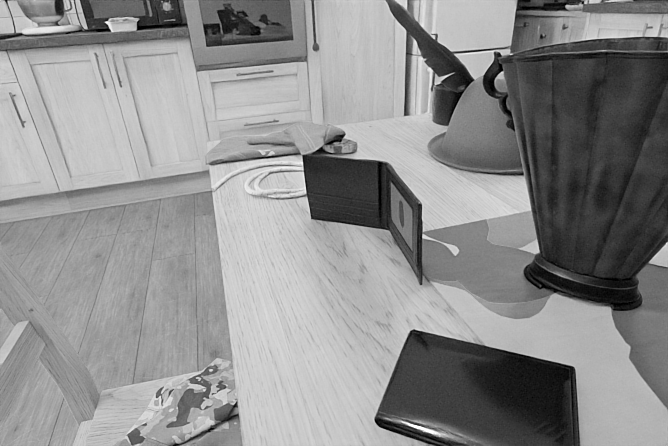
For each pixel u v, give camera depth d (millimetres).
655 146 289
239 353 344
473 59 2536
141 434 598
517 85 335
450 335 350
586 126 306
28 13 2065
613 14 2104
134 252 1984
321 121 2540
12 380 516
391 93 2597
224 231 530
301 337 357
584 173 325
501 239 474
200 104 2304
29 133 2134
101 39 2015
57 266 1908
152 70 2175
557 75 303
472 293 392
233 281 434
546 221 369
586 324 349
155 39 2112
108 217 2335
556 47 357
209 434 589
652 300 371
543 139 334
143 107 2238
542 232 379
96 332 1502
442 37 2423
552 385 280
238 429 619
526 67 316
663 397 284
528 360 303
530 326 350
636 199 313
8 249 2071
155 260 1911
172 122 2311
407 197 390
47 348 603
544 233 377
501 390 279
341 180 491
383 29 2416
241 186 658
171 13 2231
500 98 364
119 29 2067
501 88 638
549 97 316
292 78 2390
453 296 390
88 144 2240
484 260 439
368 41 2421
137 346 1429
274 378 319
